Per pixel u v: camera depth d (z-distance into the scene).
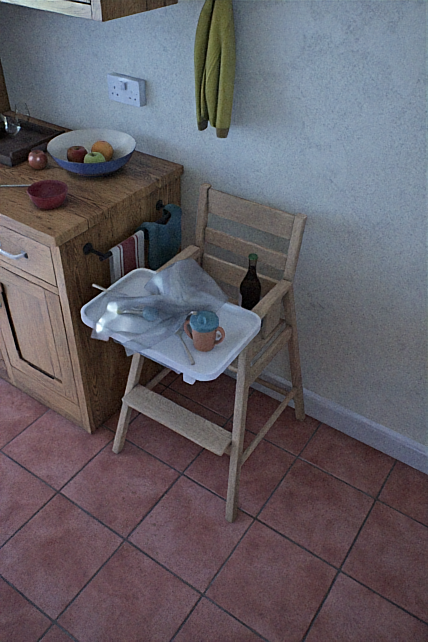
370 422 2.135
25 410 2.293
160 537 1.878
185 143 1.964
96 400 2.143
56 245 1.633
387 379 1.992
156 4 1.629
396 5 1.374
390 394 2.019
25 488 2.012
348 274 1.857
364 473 2.095
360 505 1.990
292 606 1.715
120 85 1.944
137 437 2.199
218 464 2.110
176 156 2.018
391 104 1.500
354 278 1.851
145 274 1.761
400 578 1.791
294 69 1.603
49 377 2.154
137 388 1.968
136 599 1.721
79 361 1.960
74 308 1.829
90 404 2.119
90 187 1.862
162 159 2.048
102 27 1.912
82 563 1.804
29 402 2.327
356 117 1.572
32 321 2.017
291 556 1.838
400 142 1.538
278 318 1.869
